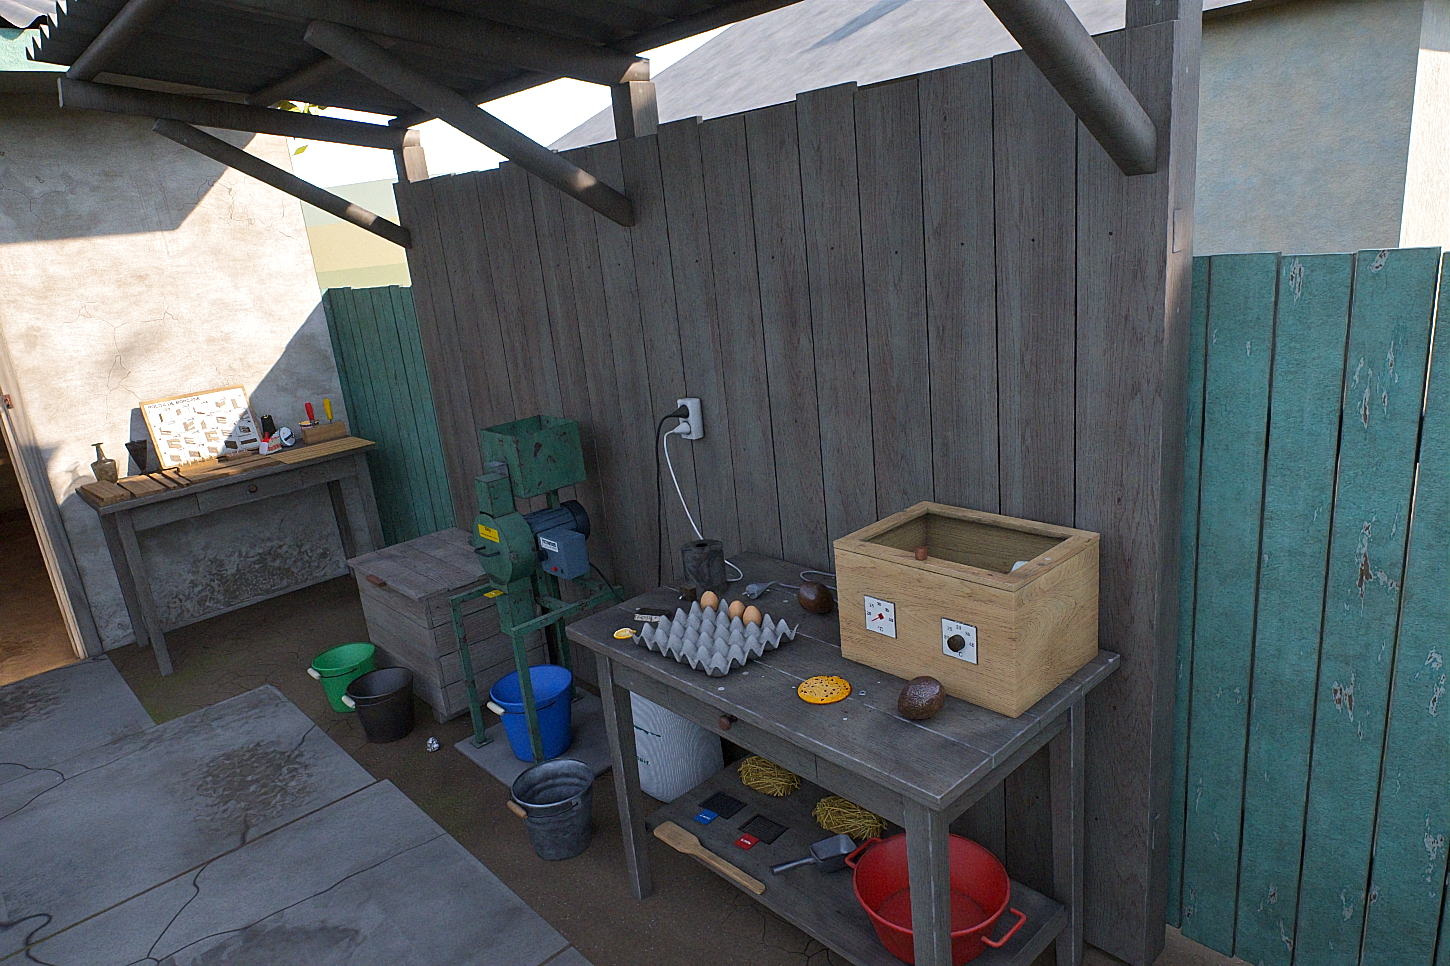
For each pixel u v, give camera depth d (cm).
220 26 245.5
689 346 256.5
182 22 249.9
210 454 439.1
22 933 250.5
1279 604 173.9
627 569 310.5
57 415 409.5
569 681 310.5
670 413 270.6
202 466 426.7
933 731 162.6
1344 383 157.9
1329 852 179.1
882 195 196.8
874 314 206.7
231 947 237.4
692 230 243.2
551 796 270.7
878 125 193.0
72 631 424.8
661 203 249.2
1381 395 153.2
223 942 239.4
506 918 237.5
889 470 215.4
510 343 328.0
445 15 215.9
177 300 433.9
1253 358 166.0
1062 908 196.0
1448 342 144.9
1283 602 173.3
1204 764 193.3
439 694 331.0
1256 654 179.5
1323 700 172.5
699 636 205.0
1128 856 195.1
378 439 484.6
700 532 275.1
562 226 285.9
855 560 182.3
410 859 264.3
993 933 190.6
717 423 256.3
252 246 451.8
